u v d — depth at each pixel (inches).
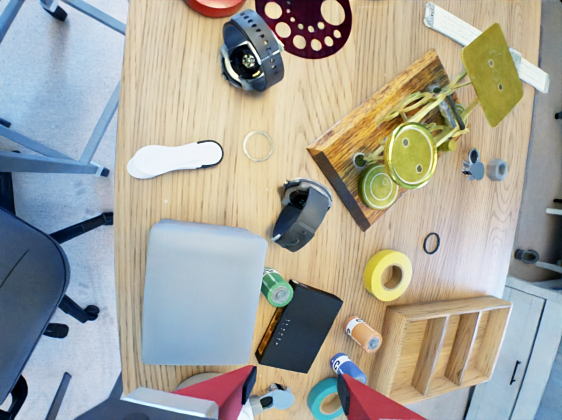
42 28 29.42
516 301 59.45
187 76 9.83
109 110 26.96
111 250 36.36
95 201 34.81
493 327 16.97
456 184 14.82
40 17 29.12
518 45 15.08
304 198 10.66
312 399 13.33
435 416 65.69
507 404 58.51
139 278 10.41
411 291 14.90
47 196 32.73
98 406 2.40
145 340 8.15
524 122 16.19
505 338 61.07
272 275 10.89
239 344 9.15
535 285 55.70
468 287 16.56
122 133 9.46
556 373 50.86
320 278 12.90
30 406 35.34
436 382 16.17
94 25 31.24
